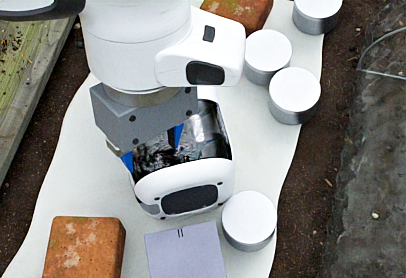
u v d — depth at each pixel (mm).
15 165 1019
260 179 981
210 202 915
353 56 1064
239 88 1052
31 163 1018
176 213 922
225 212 904
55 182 1000
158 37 463
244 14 1037
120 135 526
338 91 1041
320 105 1033
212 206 925
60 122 1047
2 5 440
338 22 1100
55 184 998
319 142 1005
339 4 1047
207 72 486
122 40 459
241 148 1006
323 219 948
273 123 1021
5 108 985
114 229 894
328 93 1041
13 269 944
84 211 976
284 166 988
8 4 438
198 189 852
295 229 946
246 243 884
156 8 451
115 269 884
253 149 1004
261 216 899
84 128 1036
